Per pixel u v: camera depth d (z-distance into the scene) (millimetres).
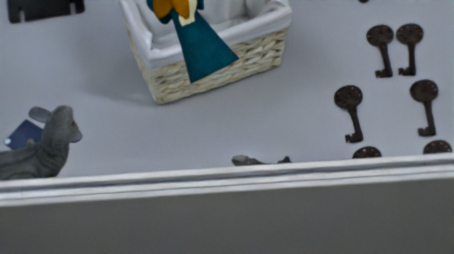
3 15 1979
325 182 1042
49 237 1084
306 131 1832
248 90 1879
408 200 1070
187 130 1838
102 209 1050
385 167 1054
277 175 1052
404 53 1915
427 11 1964
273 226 1092
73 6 1987
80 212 1052
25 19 1965
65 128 1532
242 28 1768
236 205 1058
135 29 1769
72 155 1816
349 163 1052
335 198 1059
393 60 1907
